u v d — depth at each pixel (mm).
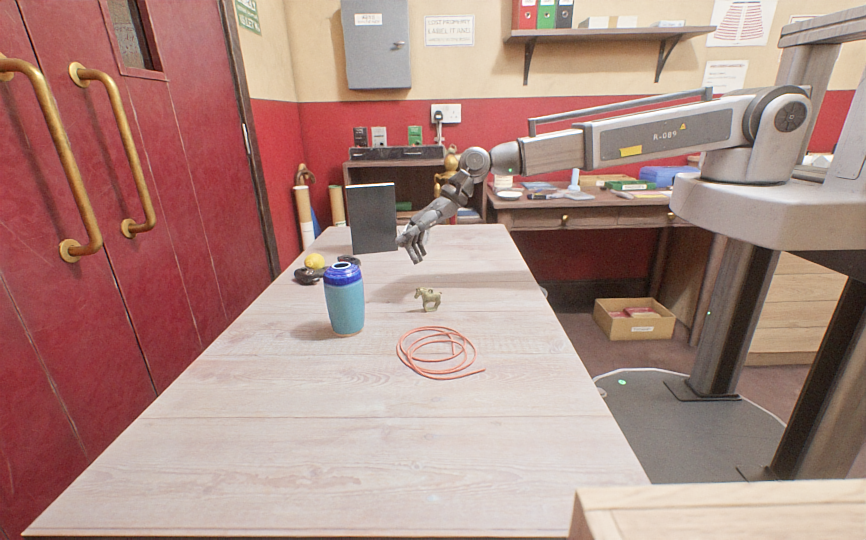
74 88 725
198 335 1090
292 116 1887
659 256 2228
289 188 1822
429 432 529
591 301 2393
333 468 478
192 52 1093
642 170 2002
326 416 561
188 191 1060
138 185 803
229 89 1293
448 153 2034
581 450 495
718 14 1845
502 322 802
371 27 1768
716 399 1235
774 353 1790
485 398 589
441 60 1905
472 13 1833
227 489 454
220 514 425
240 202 1349
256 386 627
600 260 2311
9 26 615
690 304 2115
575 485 449
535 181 2132
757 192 728
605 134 785
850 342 782
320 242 1341
